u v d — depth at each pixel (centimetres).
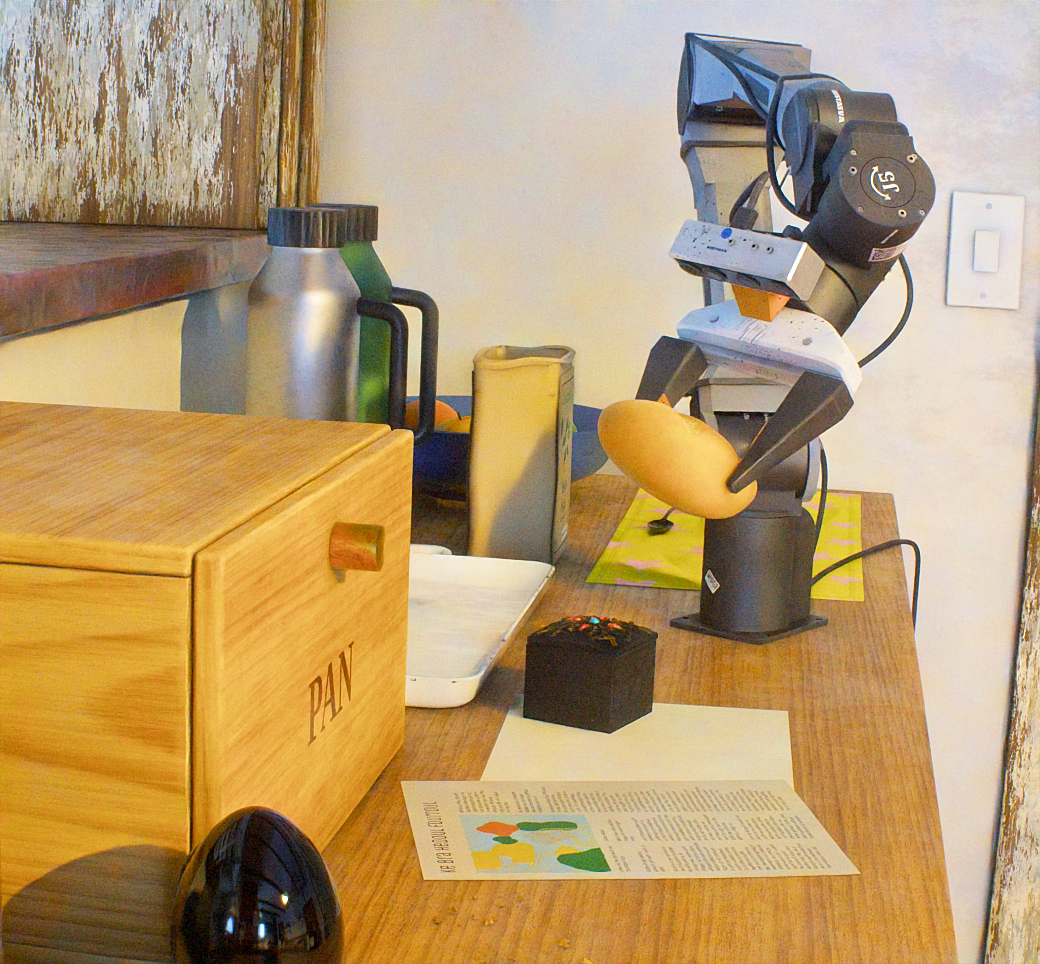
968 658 213.9
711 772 112.0
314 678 92.4
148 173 192.3
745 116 149.5
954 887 218.0
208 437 104.5
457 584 154.7
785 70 135.8
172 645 77.5
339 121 216.1
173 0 189.3
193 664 77.8
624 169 212.0
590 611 149.8
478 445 162.4
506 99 212.8
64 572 77.8
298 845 72.5
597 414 203.5
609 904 91.8
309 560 90.2
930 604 213.7
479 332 217.1
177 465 95.5
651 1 208.8
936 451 211.2
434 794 106.3
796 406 113.4
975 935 218.4
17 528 79.1
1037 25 202.7
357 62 214.8
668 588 158.5
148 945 79.7
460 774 110.1
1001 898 215.9
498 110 213.2
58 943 80.4
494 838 99.9
